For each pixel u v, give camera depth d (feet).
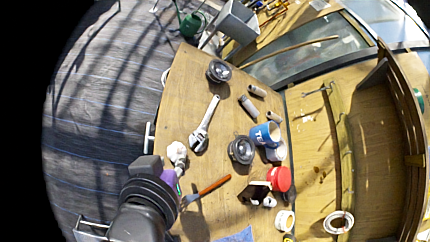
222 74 1.312
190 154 1.065
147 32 2.668
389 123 1.116
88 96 1.361
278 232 1.741
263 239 1.483
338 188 1.619
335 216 1.404
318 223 1.715
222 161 1.296
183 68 1.106
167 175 0.410
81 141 1.229
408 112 0.661
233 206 1.277
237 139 1.276
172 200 0.343
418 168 0.507
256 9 3.432
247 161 1.323
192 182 1.026
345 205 1.425
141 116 2.764
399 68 0.556
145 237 0.178
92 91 1.460
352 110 1.577
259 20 3.473
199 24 3.646
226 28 2.597
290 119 2.393
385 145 1.158
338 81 1.741
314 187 1.907
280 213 1.780
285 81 2.627
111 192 1.777
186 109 1.098
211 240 0.995
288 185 1.734
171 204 0.331
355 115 1.541
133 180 0.284
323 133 1.917
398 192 0.870
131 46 2.300
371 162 1.303
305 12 2.132
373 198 1.173
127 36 2.056
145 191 0.276
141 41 2.564
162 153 0.885
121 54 2.069
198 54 1.258
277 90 2.818
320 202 1.782
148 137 1.069
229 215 1.215
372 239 0.952
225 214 1.185
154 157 0.395
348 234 1.248
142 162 0.343
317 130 1.997
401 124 0.923
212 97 1.334
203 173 1.121
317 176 1.903
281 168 1.666
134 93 2.600
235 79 1.647
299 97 2.288
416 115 0.493
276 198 1.835
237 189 1.361
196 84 1.206
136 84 2.637
